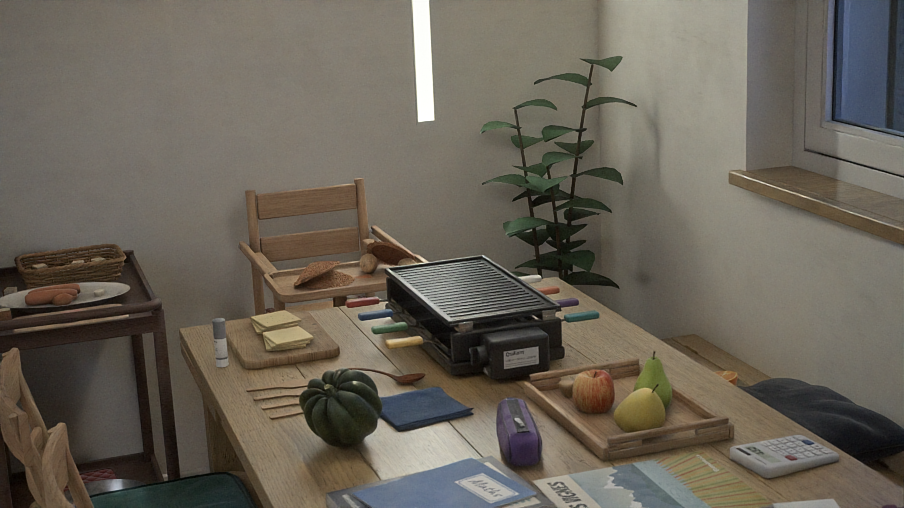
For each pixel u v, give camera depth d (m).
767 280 3.379
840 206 3.003
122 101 3.720
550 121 4.141
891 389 2.952
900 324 2.895
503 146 4.110
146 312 3.305
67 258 3.688
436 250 4.116
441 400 2.519
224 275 3.922
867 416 2.876
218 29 3.760
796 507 2.042
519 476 2.146
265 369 2.745
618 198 4.130
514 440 2.208
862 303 3.014
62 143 3.694
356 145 3.961
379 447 2.333
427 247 4.104
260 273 3.461
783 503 2.057
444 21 3.962
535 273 4.240
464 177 4.092
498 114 4.081
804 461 2.167
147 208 3.807
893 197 3.065
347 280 3.317
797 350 3.288
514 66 4.063
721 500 2.057
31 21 3.599
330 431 2.295
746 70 3.353
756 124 3.394
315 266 3.291
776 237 3.316
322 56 3.870
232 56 3.789
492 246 4.172
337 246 3.793
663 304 3.932
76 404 3.867
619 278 4.193
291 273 3.410
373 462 2.273
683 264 3.787
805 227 3.191
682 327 3.838
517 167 3.840
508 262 4.201
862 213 2.933
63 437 2.351
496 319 2.643
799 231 3.217
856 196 3.090
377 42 3.912
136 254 3.826
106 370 3.873
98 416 3.896
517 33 4.043
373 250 3.390
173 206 3.830
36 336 3.124
